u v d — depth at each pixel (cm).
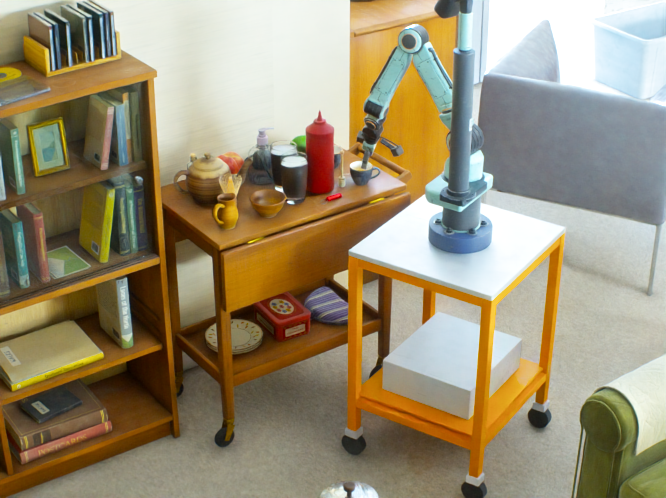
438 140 445.9
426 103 435.5
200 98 371.2
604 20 623.2
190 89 367.8
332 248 357.6
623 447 289.0
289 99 390.6
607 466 294.7
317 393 397.7
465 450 372.0
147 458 368.4
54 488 355.3
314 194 361.9
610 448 290.7
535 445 373.6
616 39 607.3
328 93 398.7
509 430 380.3
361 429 366.8
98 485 357.0
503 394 359.0
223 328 353.3
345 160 381.6
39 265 332.7
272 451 372.0
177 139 372.3
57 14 332.5
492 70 441.3
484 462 366.9
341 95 402.1
